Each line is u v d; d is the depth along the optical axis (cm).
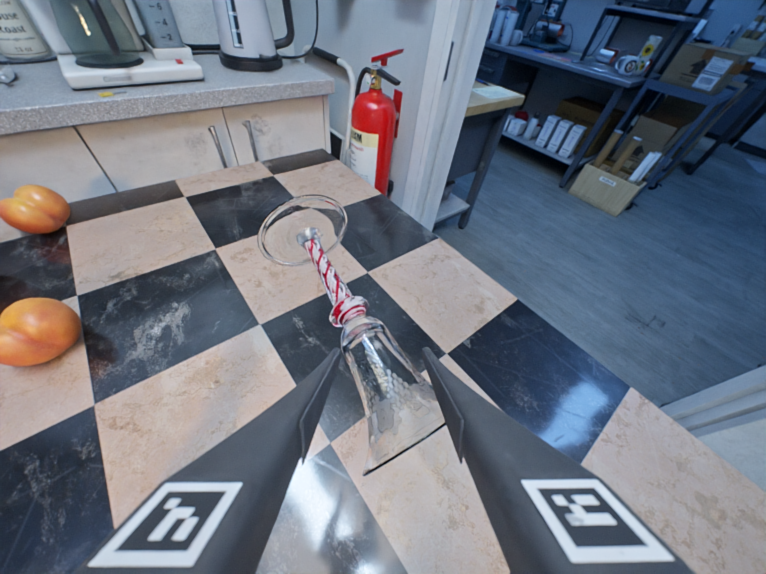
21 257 50.2
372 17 86.7
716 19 378.4
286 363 42.1
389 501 32.4
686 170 308.8
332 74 113.0
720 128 384.4
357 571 28.4
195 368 40.3
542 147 256.0
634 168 226.0
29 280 47.2
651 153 197.0
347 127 112.5
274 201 68.6
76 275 48.8
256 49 79.2
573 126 231.4
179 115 71.3
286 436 8.3
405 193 107.6
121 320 44.0
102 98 59.4
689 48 176.1
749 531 33.7
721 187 287.9
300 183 75.1
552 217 217.4
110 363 39.5
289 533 29.8
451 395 11.0
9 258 49.8
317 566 28.4
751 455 53.0
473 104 119.0
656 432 40.6
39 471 31.1
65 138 61.6
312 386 11.7
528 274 171.9
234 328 45.0
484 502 7.2
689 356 143.0
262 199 68.7
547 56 224.2
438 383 12.6
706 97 177.5
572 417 40.9
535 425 39.6
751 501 35.9
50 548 27.3
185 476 6.4
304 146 97.3
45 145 60.4
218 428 35.6
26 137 58.1
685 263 195.2
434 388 13.5
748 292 181.2
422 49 78.4
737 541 33.0
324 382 12.5
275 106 83.8
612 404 42.8
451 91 80.8
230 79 75.5
